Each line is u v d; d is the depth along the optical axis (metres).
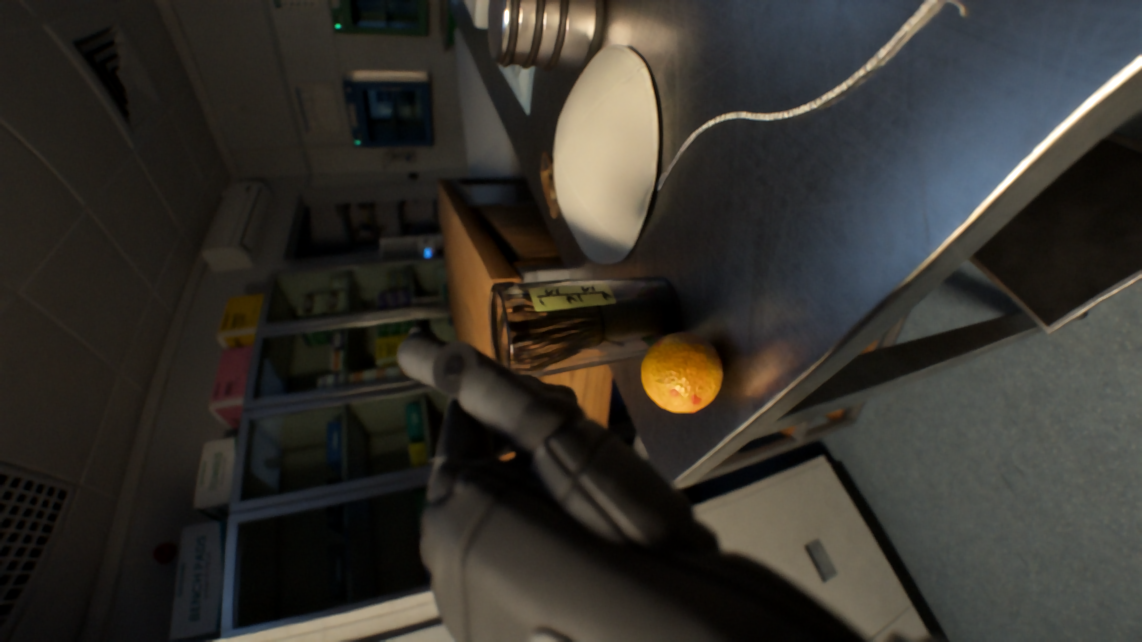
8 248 1.124
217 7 2.068
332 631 0.577
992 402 0.692
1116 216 0.395
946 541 0.794
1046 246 0.466
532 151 0.498
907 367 0.371
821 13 0.127
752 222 0.181
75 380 1.335
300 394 1.600
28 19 1.273
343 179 3.282
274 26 2.288
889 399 0.909
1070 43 0.071
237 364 1.695
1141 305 0.477
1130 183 0.381
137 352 1.742
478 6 0.566
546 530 0.065
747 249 0.187
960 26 0.089
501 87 0.615
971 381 0.727
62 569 1.157
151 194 1.926
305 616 1.135
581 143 0.270
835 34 0.124
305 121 2.880
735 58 0.170
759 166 0.171
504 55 0.284
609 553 0.061
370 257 2.748
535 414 0.082
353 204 3.635
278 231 2.735
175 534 1.468
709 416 0.234
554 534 0.064
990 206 0.094
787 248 0.164
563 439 0.076
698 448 0.248
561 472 0.072
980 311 0.696
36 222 1.222
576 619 0.057
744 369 0.201
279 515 1.301
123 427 1.575
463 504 0.072
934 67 0.098
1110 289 0.410
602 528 0.064
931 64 0.099
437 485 0.078
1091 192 0.411
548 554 0.062
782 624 0.051
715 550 0.064
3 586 0.997
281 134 2.889
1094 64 0.069
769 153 0.164
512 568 0.063
